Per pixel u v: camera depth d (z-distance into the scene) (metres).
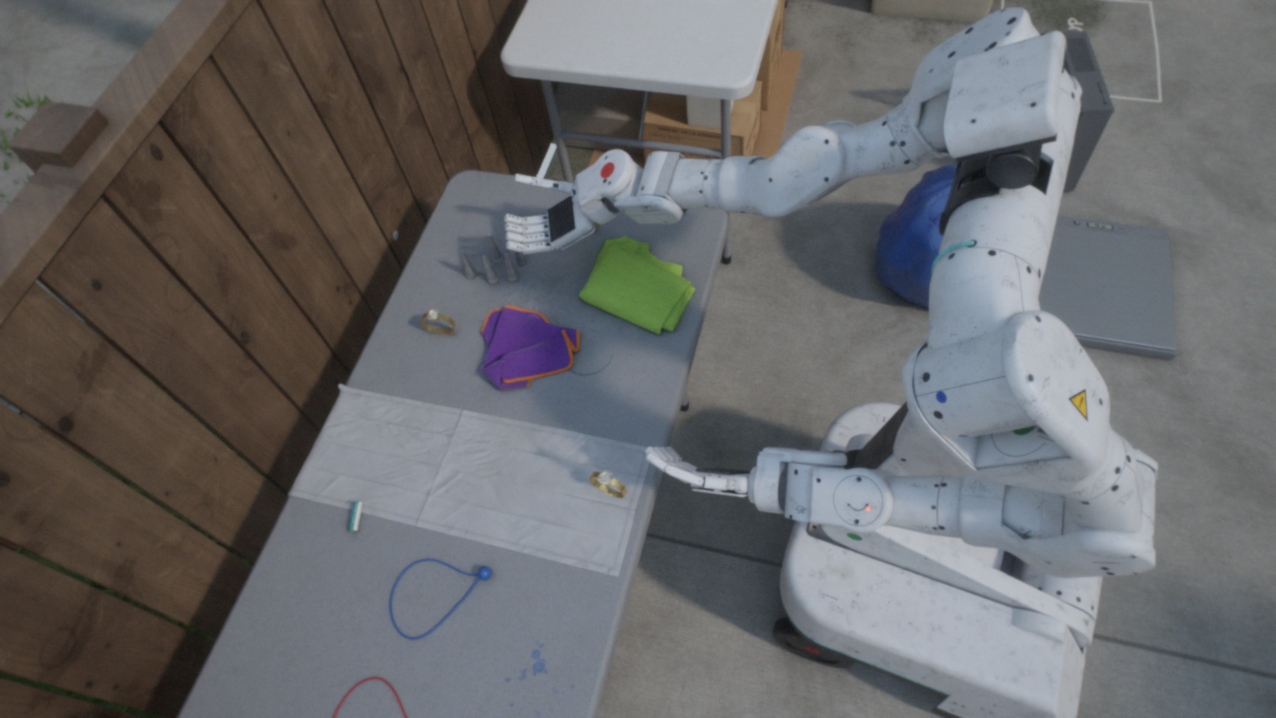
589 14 2.037
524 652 1.250
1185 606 1.892
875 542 1.580
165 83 1.221
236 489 1.551
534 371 1.507
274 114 1.475
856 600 1.598
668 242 1.638
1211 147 2.584
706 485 1.160
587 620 1.266
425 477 1.418
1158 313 2.244
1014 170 0.811
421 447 1.450
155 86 1.210
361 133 1.740
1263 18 2.860
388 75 1.799
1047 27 2.939
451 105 2.094
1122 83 2.763
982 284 0.799
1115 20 2.925
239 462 1.546
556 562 1.319
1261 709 1.770
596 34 1.995
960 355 0.796
